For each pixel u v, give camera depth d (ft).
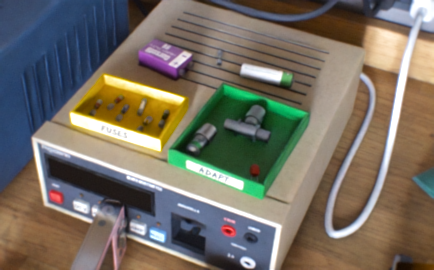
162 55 2.200
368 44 2.750
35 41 2.127
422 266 1.880
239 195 1.868
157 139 1.945
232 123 2.005
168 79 2.208
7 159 2.184
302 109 2.132
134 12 3.013
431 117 2.604
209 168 1.876
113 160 1.941
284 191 1.888
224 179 1.875
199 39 2.368
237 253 1.955
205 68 2.256
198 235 2.078
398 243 2.172
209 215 1.899
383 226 2.218
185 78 2.214
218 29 2.409
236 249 1.945
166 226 2.010
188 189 1.876
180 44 2.343
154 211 1.981
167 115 2.052
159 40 2.257
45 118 2.322
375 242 2.171
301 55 2.327
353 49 2.364
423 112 2.623
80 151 1.961
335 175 2.369
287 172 1.939
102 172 1.972
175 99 2.090
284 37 2.397
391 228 2.214
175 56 2.200
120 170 1.924
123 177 1.948
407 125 2.567
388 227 2.216
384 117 2.593
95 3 2.397
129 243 2.128
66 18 2.252
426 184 2.324
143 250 2.111
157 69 2.212
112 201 1.985
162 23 2.425
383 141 2.500
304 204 2.105
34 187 2.273
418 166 2.417
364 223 2.224
